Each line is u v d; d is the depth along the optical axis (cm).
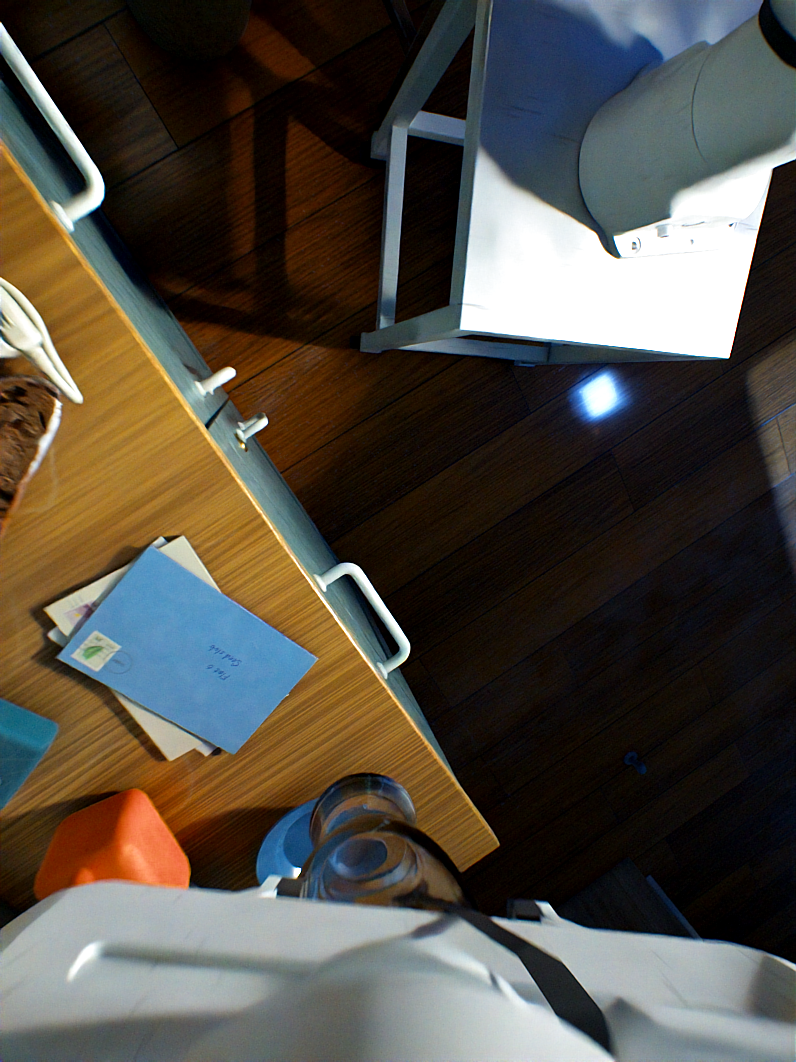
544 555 142.1
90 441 35.6
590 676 158.2
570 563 145.0
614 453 138.8
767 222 131.3
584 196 58.2
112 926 12.7
